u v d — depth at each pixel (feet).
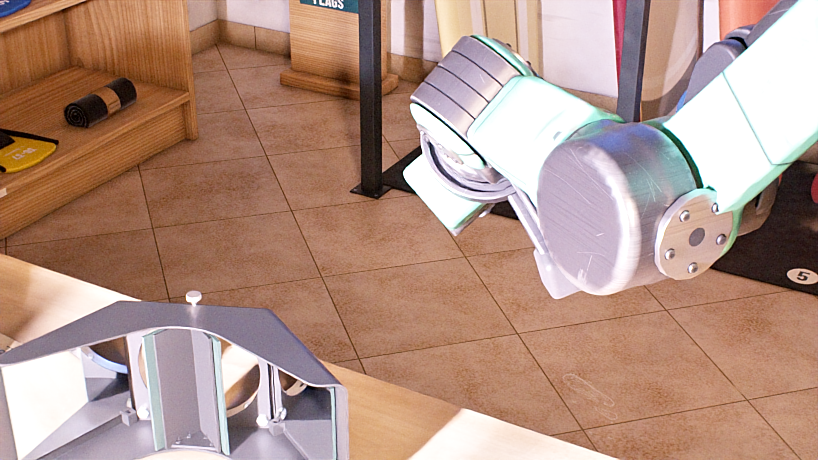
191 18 12.711
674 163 1.252
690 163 1.273
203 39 12.932
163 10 10.442
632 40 8.296
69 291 2.723
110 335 2.072
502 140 1.412
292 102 11.697
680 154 1.262
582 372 7.766
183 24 10.397
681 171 1.251
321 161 10.531
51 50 11.031
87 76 11.006
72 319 2.621
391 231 9.418
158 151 10.661
